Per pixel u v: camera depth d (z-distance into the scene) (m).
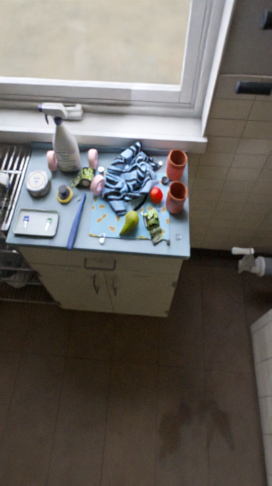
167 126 1.201
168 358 1.728
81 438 1.556
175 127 1.198
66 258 1.164
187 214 1.104
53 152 1.161
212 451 1.525
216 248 1.917
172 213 1.107
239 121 1.097
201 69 1.053
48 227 1.080
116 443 1.545
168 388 1.658
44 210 1.103
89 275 1.292
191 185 1.420
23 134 1.210
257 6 0.795
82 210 1.116
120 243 1.053
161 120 1.217
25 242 1.058
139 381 1.675
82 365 1.716
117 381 1.676
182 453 1.523
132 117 1.226
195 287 1.920
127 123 1.211
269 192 1.415
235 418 1.590
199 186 1.421
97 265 1.196
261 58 0.907
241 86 0.904
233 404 1.620
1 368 1.713
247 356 1.729
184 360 1.722
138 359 1.727
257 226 1.664
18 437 1.561
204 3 0.896
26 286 1.934
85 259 1.144
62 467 1.501
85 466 1.502
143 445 1.540
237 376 1.682
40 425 1.584
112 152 1.241
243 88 0.906
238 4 0.795
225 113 1.074
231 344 1.760
